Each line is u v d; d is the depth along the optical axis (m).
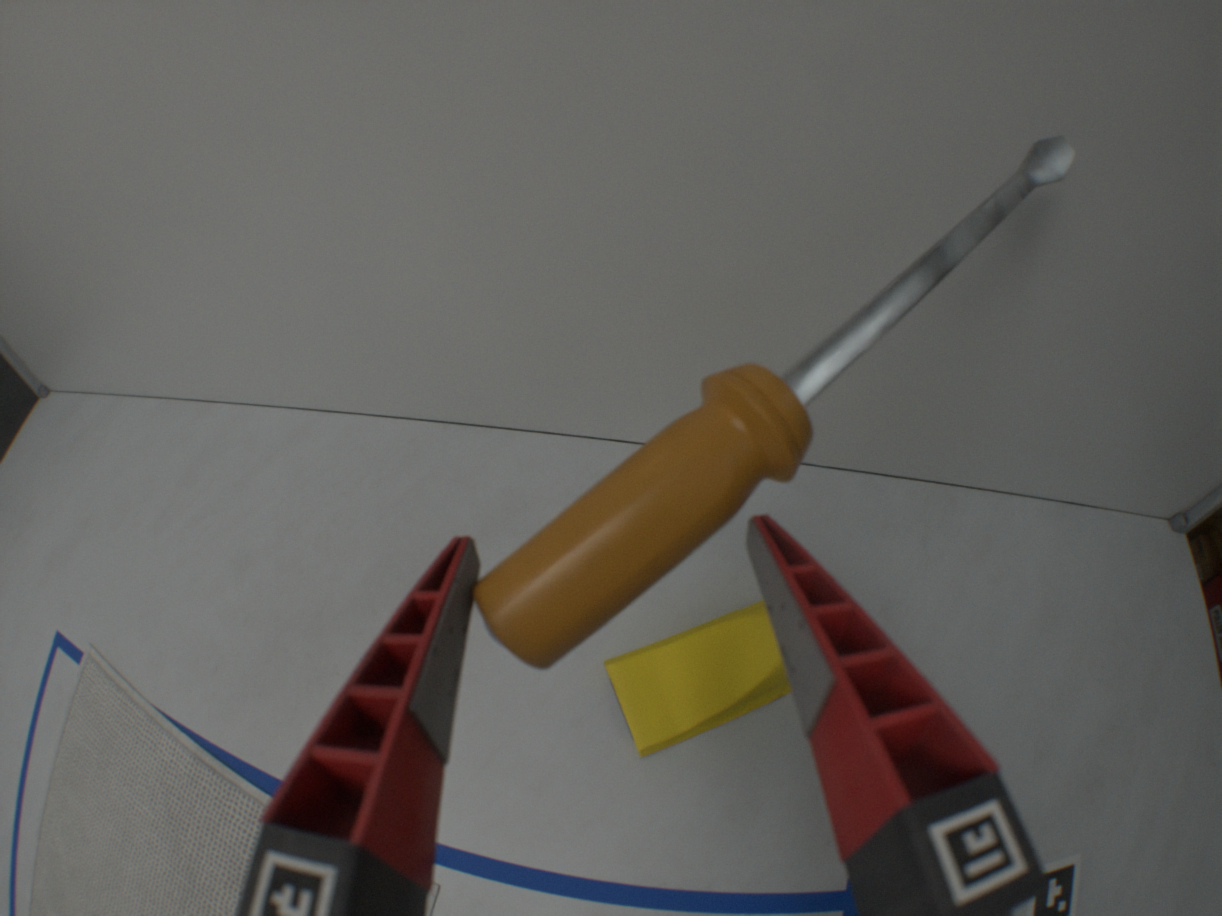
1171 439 0.283
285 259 0.296
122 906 0.166
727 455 0.116
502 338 0.348
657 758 0.294
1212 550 1.076
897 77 0.159
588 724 0.307
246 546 0.371
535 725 0.305
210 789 0.250
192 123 0.192
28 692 0.251
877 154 0.195
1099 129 0.134
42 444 0.445
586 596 0.114
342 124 0.210
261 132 0.208
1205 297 0.170
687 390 0.368
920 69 0.152
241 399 0.459
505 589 0.114
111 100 0.157
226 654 0.316
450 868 0.247
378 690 0.080
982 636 0.328
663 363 0.349
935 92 0.158
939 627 0.336
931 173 0.194
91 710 0.261
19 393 0.872
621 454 0.425
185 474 0.413
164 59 0.147
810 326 0.299
